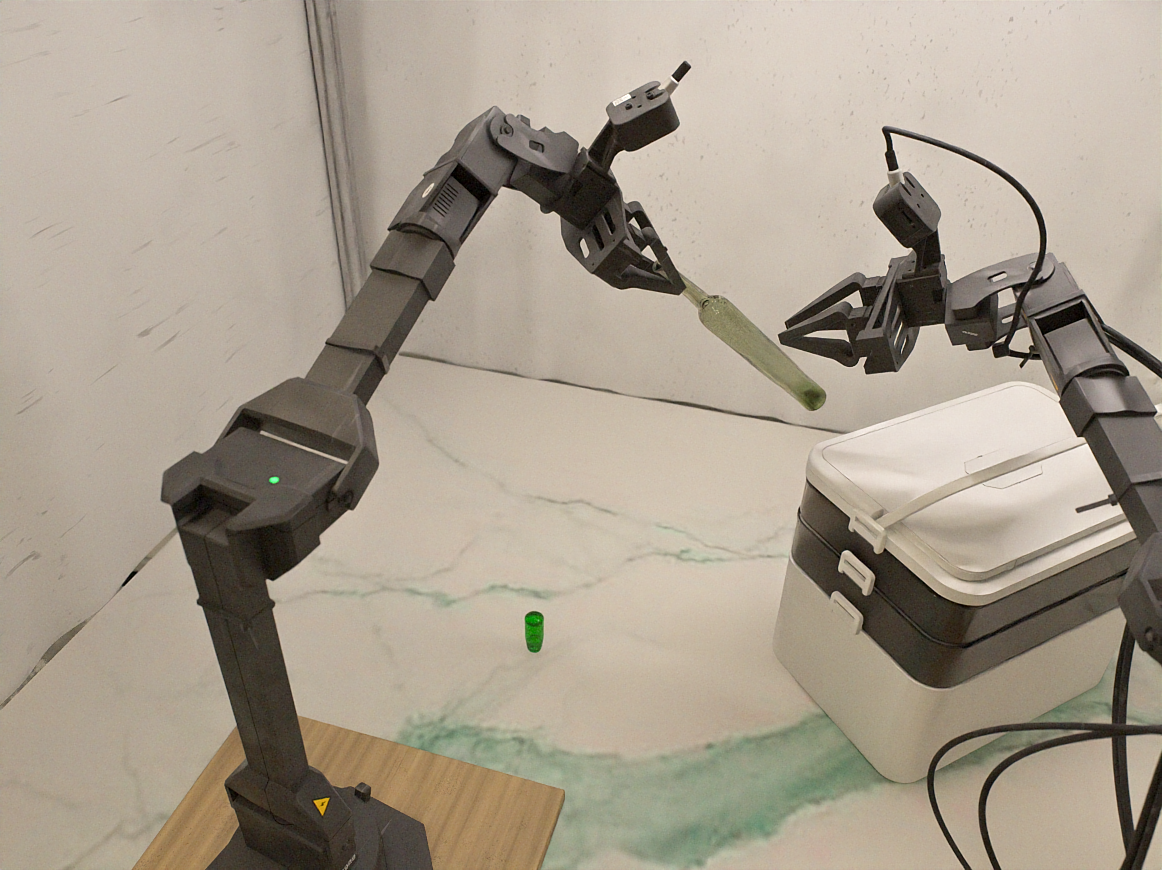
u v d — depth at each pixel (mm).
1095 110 1095
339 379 615
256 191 1246
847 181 1223
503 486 1306
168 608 1101
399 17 1279
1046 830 890
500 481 1315
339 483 571
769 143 1230
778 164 1240
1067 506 853
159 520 1187
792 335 827
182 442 1195
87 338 1013
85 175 965
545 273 1431
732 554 1200
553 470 1338
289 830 704
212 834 850
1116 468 610
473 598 1126
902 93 1149
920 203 728
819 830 885
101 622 1081
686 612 1114
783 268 1318
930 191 1201
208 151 1146
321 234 1424
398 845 836
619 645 1069
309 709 986
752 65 1185
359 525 1231
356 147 1412
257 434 607
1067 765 950
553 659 1050
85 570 1063
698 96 1220
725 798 911
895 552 824
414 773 907
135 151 1023
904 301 769
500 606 1116
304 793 678
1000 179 1169
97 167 977
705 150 1259
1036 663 908
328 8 1271
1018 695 931
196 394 1205
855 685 931
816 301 840
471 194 682
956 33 1096
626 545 1210
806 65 1162
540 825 865
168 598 1114
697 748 957
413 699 1000
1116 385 643
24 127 887
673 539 1222
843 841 876
